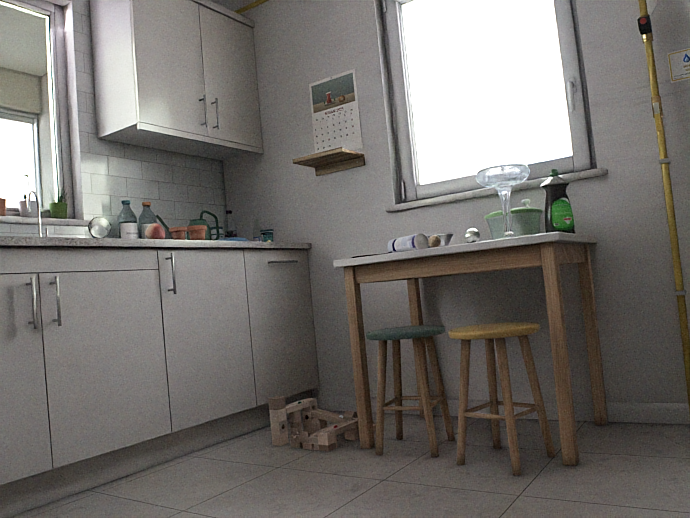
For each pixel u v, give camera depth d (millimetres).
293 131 3244
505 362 1872
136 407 2206
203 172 3406
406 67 2930
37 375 1907
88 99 2824
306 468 2107
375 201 2954
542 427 1965
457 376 2715
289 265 3052
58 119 2763
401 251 2313
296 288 3080
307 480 1969
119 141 2938
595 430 2229
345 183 3054
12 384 1836
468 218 2679
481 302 2647
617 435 2132
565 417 1864
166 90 2814
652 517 1409
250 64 3347
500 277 2597
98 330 2110
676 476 1661
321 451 2316
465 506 1610
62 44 2814
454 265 2087
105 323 2136
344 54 3050
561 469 1830
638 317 2284
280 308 2957
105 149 2877
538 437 2216
